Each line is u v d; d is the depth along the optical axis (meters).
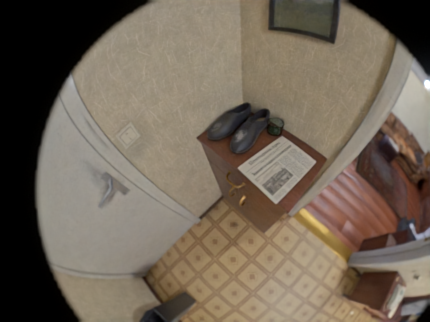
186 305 0.789
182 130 0.548
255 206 0.767
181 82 0.366
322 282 1.033
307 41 0.218
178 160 0.653
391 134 1.576
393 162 1.767
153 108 0.359
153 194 0.625
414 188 1.490
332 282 1.018
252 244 1.235
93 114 0.157
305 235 1.260
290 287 1.040
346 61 0.195
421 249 0.229
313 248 1.198
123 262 0.647
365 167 1.635
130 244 0.655
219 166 0.727
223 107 0.637
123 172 0.398
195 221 1.255
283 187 0.506
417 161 1.191
